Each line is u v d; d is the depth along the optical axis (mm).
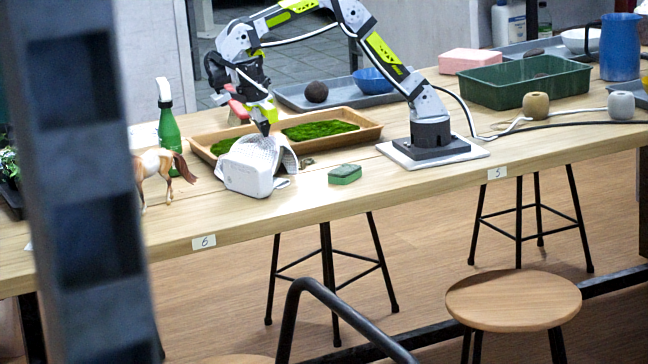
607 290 3551
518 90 3132
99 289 375
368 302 3907
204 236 2463
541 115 3022
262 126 2730
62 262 396
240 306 3952
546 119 3041
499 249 4244
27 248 2440
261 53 2659
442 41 5323
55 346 388
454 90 3366
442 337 3334
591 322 3652
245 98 2695
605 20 3292
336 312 1777
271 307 3786
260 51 2656
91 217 397
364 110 3240
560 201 4650
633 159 5055
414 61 5576
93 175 364
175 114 5638
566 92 3206
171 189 2669
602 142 2845
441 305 3845
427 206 4707
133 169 369
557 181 4868
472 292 2812
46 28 347
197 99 6539
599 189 4743
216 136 3026
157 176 2833
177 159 2637
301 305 3924
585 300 3800
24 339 3201
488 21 6246
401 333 3316
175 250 2443
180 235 2455
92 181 365
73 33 351
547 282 2833
